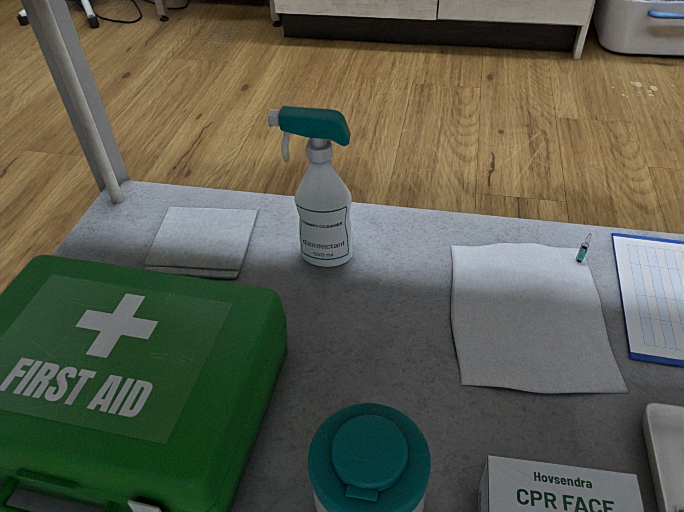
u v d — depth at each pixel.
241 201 0.928
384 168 1.351
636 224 1.183
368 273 0.803
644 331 0.712
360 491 0.438
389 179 1.319
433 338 0.719
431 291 0.775
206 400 0.540
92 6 2.140
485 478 0.537
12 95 1.667
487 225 0.867
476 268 0.796
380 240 0.851
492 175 1.317
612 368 0.676
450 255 0.824
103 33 1.960
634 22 1.632
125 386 0.554
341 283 0.791
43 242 1.203
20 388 0.556
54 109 1.600
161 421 0.525
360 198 1.273
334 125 0.668
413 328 0.731
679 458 0.595
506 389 0.663
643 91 1.564
